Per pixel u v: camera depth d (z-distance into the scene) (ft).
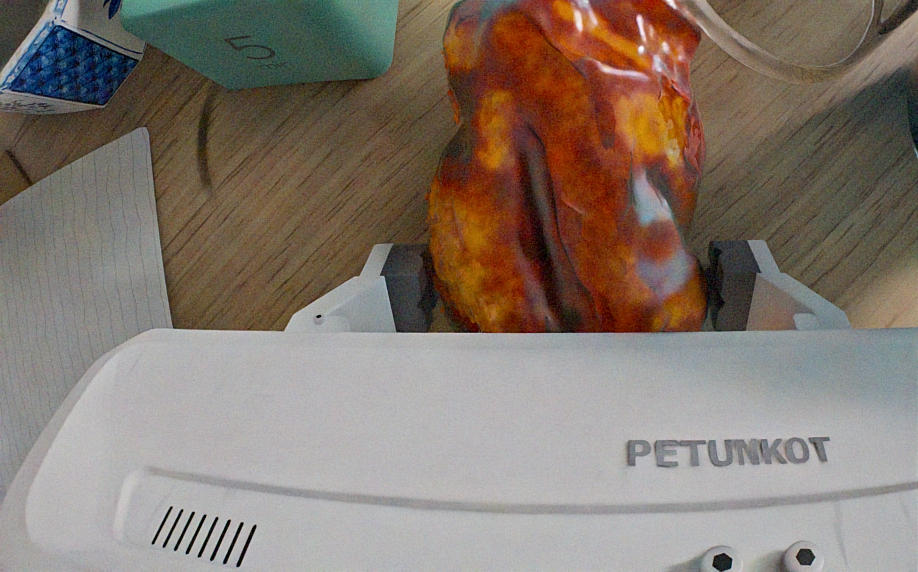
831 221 0.523
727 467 0.266
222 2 0.420
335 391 0.340
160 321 0.650
